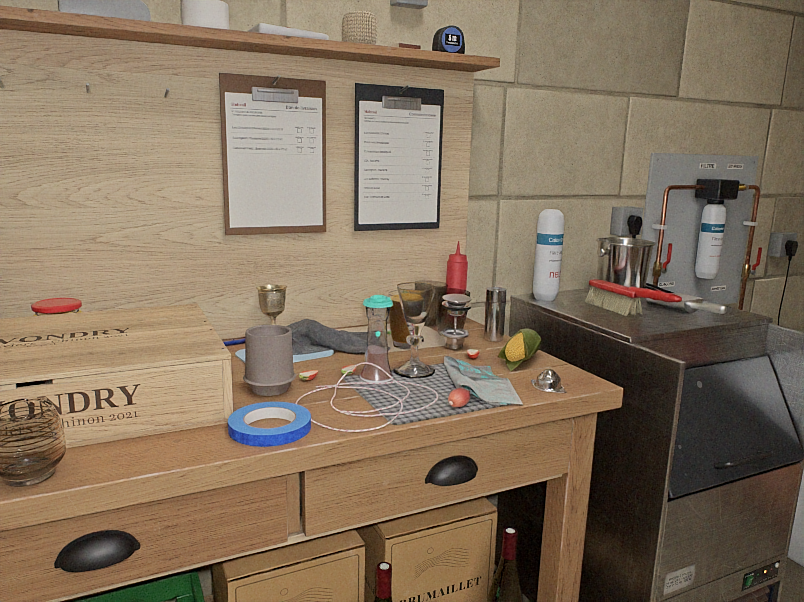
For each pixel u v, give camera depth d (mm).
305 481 947
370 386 1134
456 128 1547
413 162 1502
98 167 1227
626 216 1821
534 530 1664
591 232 1838
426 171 1522
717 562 1386
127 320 1124
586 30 1681
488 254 1696
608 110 1770
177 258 1327
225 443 906
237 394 1090
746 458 1318
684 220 1973
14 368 868
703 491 1311
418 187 1522
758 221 2152
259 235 1392
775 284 2265
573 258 1829
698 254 1984
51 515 772
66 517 780
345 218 1471
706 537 1348
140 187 1267
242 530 918
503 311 1428
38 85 1156
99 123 1211
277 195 1377
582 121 1739
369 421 992
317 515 968
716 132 1973
